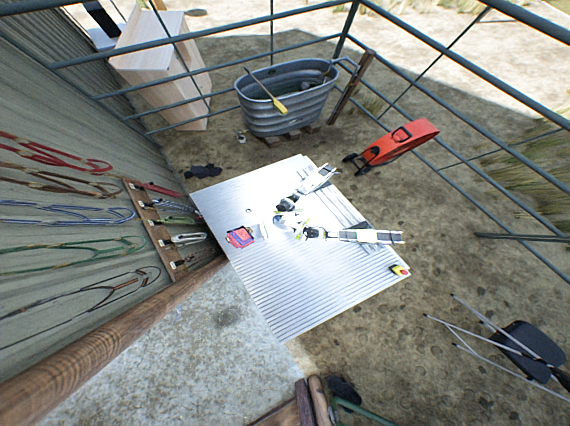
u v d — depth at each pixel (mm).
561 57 2720
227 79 2413
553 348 1043
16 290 365
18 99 717
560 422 1247
